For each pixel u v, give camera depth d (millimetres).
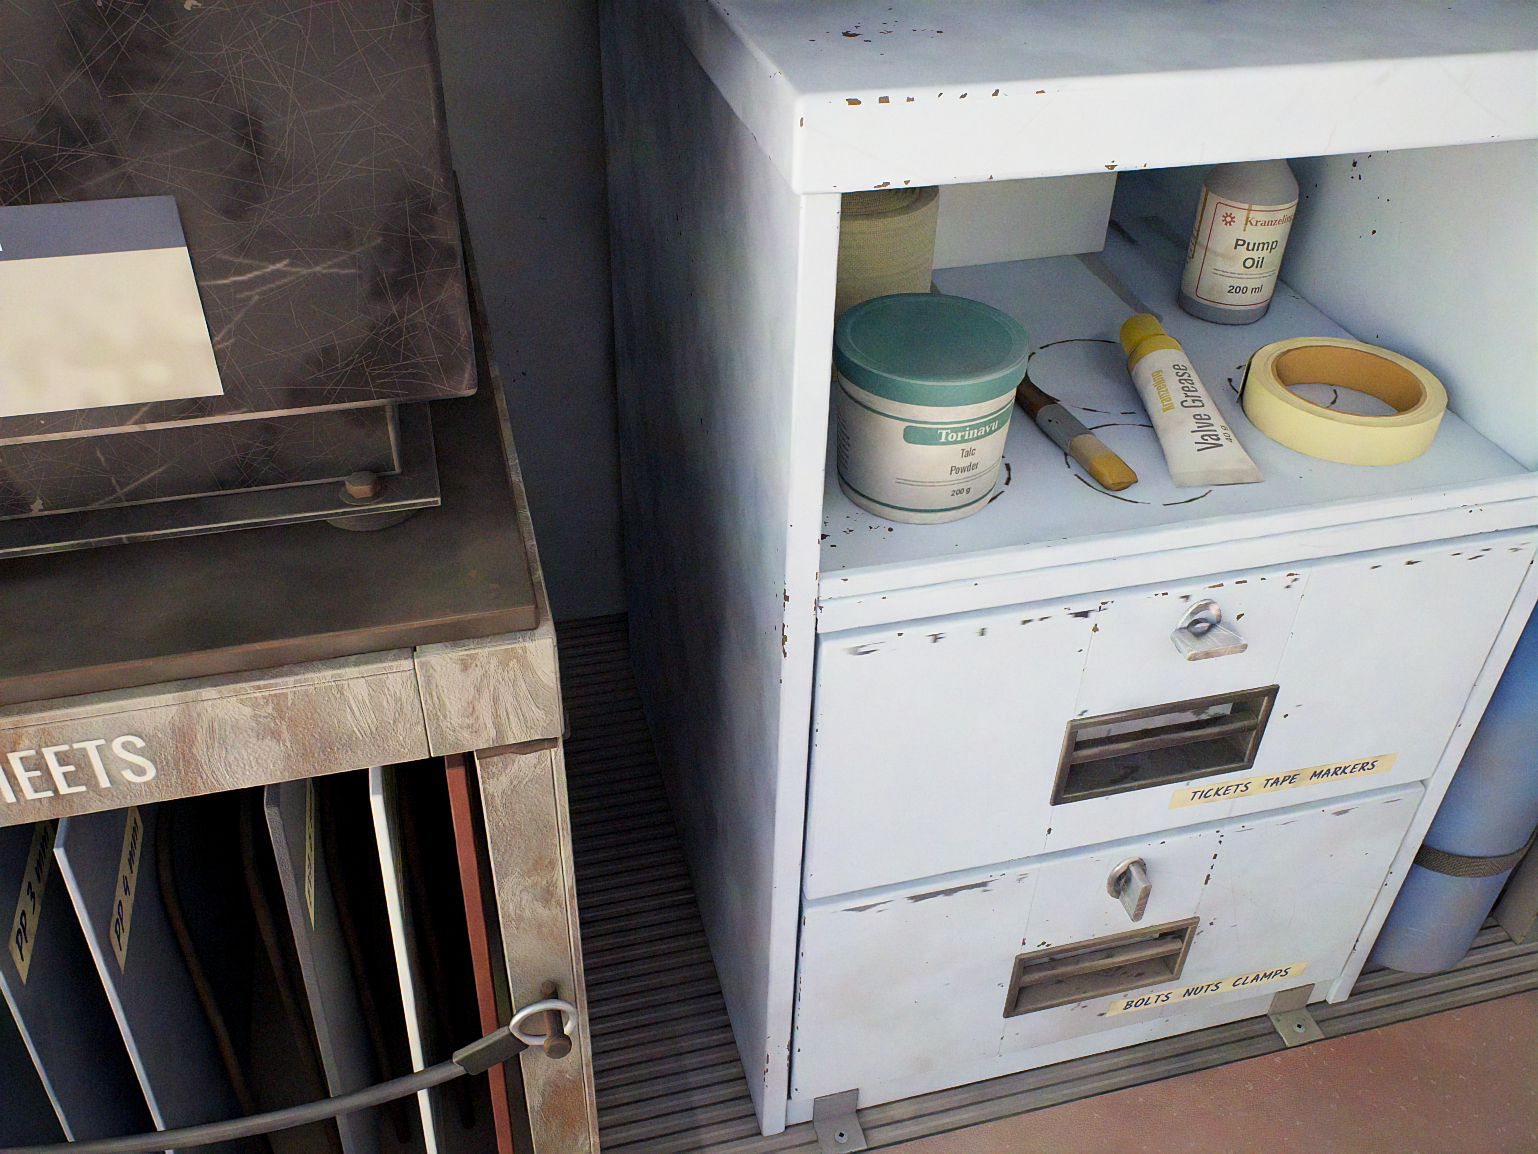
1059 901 798
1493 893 949
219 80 373
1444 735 798
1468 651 754
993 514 673
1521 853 922
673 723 1018
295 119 385
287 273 410
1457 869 919
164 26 362
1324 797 804
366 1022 812
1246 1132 882
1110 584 651
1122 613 663
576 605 1288
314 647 470
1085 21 534
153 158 381
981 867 768
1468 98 519
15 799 469
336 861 667
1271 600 686
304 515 482
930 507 655
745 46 508
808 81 464
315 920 602
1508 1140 882
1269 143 508
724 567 733
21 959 561
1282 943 894
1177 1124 886
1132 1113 891
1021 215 899
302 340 424
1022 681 674
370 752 498
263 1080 849
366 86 384
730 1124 883
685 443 799
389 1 373
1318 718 756
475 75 975
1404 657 743
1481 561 710
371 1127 769
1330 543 674
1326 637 715
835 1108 878
